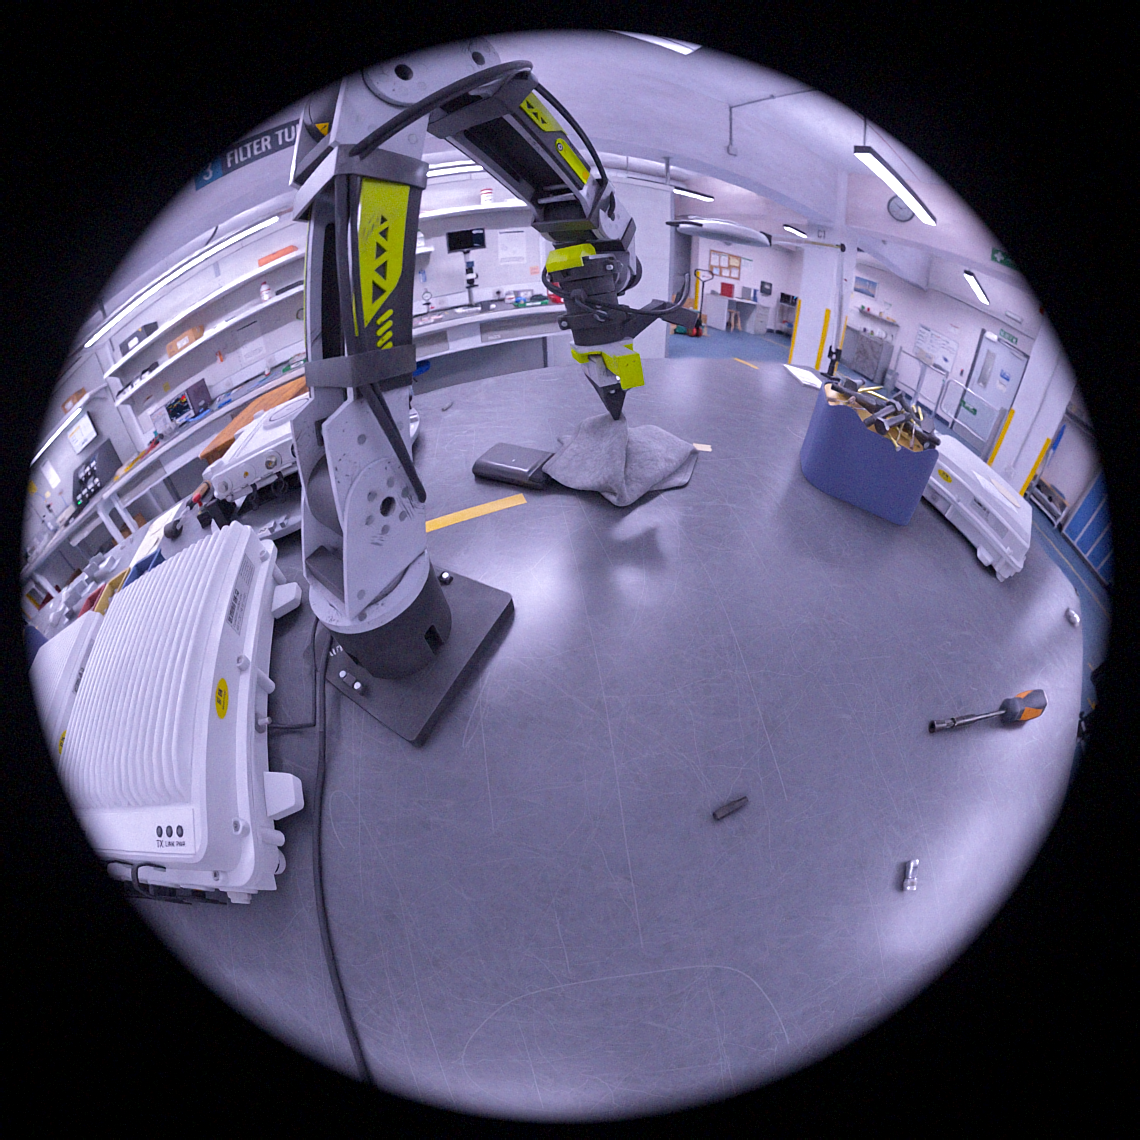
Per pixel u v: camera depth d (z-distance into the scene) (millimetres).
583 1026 96
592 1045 84
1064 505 1698
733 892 154
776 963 109
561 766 225
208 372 1521
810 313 3110
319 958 107
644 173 3395
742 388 707
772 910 139
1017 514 270
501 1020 98
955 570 323
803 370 894
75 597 289
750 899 148
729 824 187
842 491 411
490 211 1646
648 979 119
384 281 123
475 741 237
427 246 1720
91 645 176
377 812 196
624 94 943
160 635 175
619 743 234
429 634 279
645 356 3032
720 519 387
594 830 194
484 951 135
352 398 150
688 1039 80
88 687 121
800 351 3578
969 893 80
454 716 249
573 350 366
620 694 259
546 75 751
